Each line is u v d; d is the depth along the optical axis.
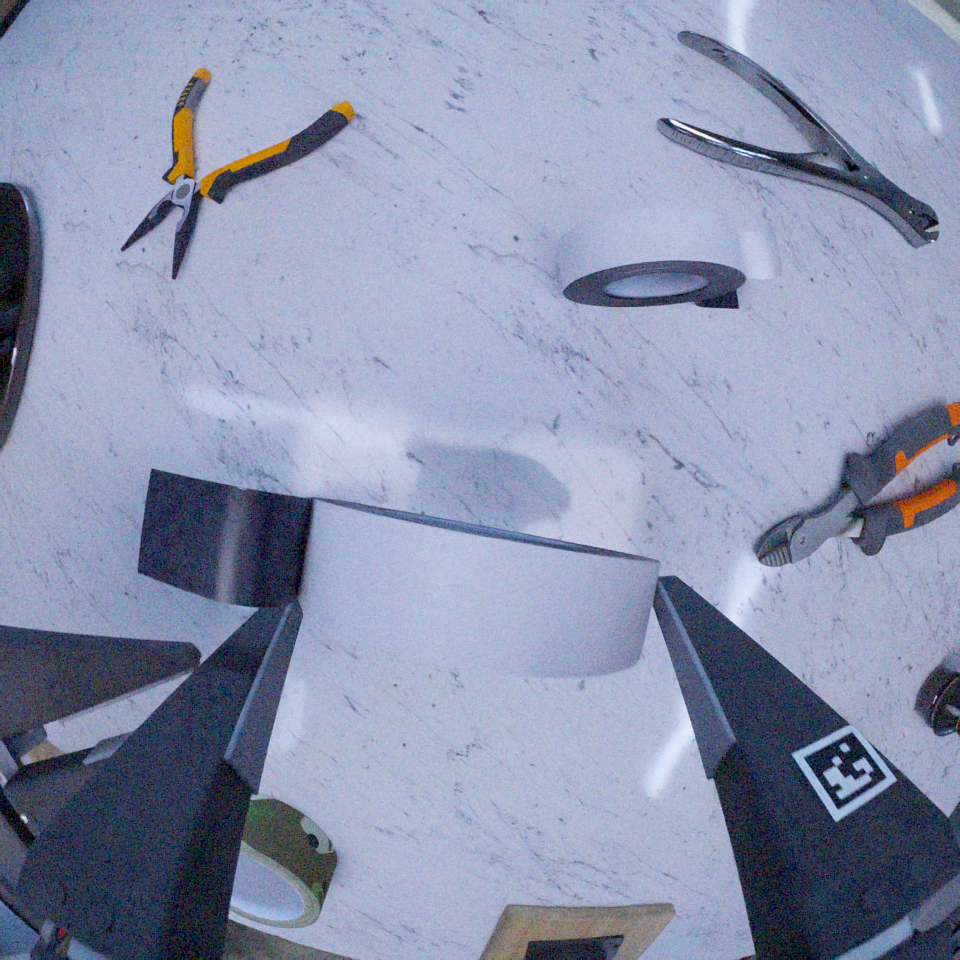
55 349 0.242
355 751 0.266
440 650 0.076
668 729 0.261
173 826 0.052
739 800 0.061
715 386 0.240
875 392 0.237
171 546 0.083
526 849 0.274
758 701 0.072
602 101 0.222
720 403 0.240
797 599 0.252
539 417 0.243
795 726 0.065
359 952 0.296
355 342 0.240
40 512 0.254
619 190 0.229
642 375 0.240
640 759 0.264
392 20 0.215
